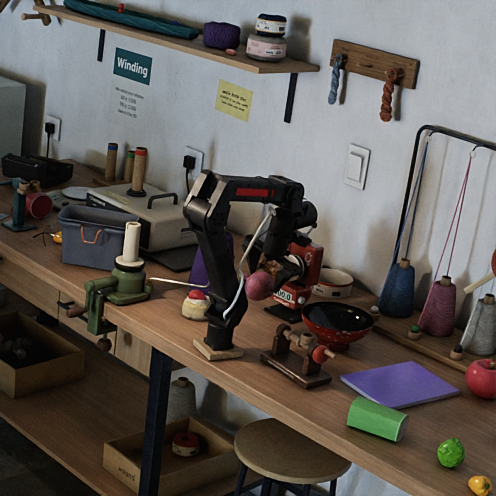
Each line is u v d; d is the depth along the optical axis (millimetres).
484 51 2543
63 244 2788
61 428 3246
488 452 2121
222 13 3161
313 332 2481
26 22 3903
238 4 3108
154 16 3381
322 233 3017
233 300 2361
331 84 2839
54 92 3835
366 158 2851
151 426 2724
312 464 2488
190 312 2570
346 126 2893
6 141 3805
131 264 2614
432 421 2227
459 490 1962
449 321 2634
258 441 2561
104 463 3056
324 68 2915
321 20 2894
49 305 2971
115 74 3564
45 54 3842
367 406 2130
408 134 2749
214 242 2254
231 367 2354
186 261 2921
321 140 2965
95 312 2602
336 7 2849
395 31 2724
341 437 2110
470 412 2290
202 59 3253
